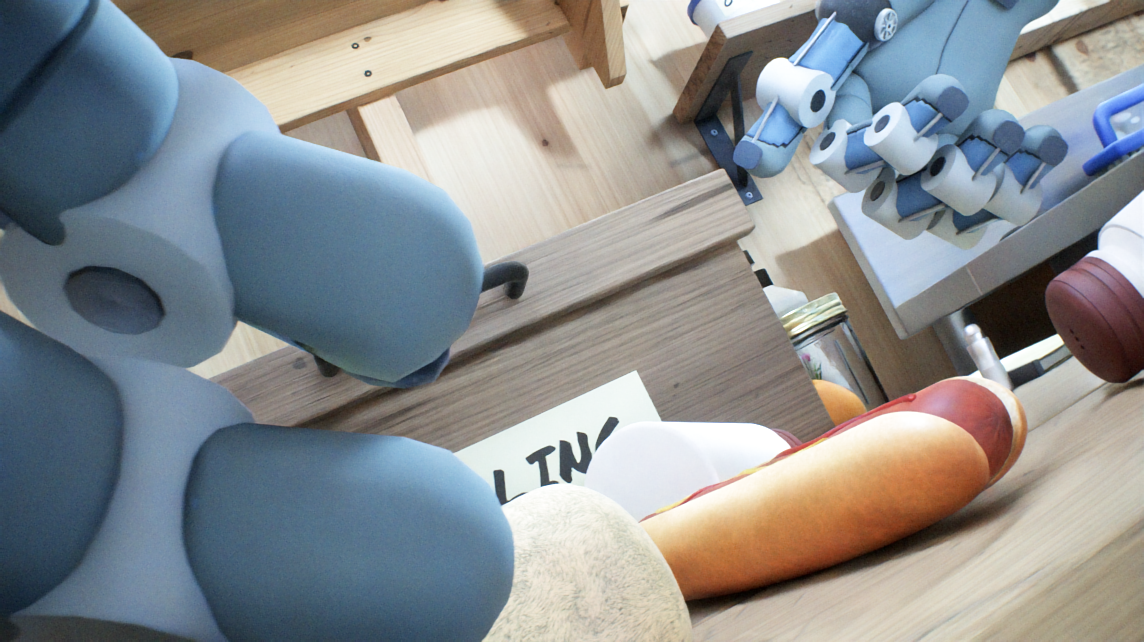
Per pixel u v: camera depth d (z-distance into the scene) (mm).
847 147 451
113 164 83
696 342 460
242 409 91
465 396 435
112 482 74
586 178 971
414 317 97
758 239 982
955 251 887
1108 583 140
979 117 412
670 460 338
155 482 78
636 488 346
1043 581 139
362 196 96
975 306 1002
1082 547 143
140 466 78
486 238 935
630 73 1016
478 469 425
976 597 147
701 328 463
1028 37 1042
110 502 75
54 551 68
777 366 463
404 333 98
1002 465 203
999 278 706
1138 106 983
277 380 405
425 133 958
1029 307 1013
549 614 145
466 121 969
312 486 82
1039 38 1071
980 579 156
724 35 844
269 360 407
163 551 75
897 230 469
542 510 159
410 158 854
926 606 157
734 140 1012
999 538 176
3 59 74
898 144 418
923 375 968
